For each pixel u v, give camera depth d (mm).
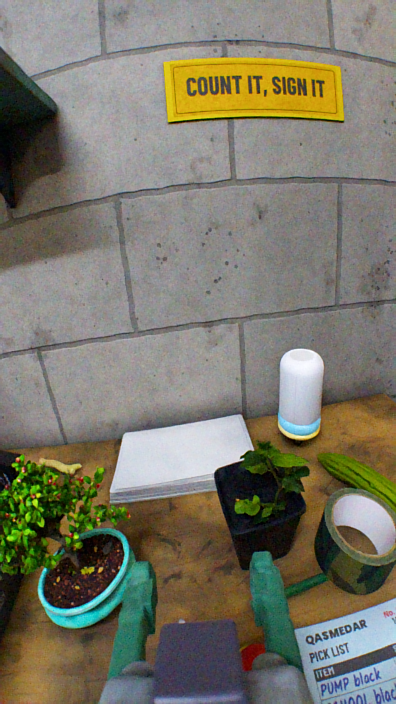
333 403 592
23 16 297
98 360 502
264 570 176
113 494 405
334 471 398
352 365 566
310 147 421
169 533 358
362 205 460
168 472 430
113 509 276
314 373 409
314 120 406
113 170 403
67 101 356
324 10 339
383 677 178
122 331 490
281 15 340
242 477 340
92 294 463
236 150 414
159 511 392
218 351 523
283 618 132
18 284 440
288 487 268
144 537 354
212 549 333
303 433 442
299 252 478
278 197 444
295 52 365
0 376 489
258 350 531
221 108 387
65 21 309
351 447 461
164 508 396
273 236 465
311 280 497
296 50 363
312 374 409
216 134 402
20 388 502
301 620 245
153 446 489
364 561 236
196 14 332
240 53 361
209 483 416
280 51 363
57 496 223
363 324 538
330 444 476
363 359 565
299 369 412
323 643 216
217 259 468
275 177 433
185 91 373
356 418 529
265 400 569
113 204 420
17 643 222
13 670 200
